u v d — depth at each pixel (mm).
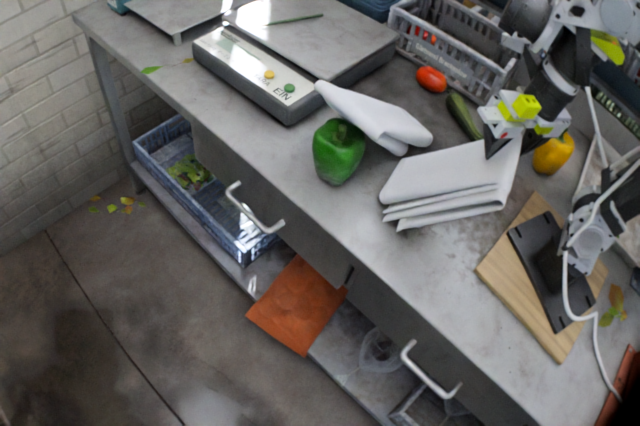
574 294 489
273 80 769
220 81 870
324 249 700
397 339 651
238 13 887
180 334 1401
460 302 540
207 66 864
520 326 497
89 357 1347
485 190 459
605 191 388
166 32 936
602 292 496
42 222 1663
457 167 537
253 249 1352
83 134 1544
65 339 1390
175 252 1610
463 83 802
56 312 1458
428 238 615
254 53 824
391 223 638
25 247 1641
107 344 1380
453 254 592
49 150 1476
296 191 688
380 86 844
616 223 361
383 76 864
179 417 1211
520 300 513
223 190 1509
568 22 299
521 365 457
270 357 1333
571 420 371
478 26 870
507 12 357
